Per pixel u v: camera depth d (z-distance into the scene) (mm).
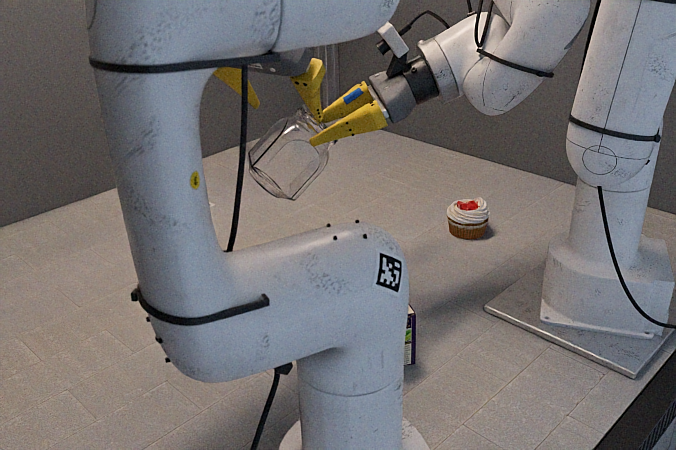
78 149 1160
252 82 1389
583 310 789
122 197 359
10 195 1100
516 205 1122
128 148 334
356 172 1268
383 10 368
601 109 610
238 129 1401
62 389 744
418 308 863
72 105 1128
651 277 757
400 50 761
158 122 322
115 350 803
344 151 1368
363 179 1238
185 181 339
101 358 790
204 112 1326
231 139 1396
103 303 895
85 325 851
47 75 1082
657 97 588
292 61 639
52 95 1098
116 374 764
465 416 688
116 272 966
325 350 463
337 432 473
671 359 763
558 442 653
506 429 670
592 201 753
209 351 380
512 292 872
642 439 657
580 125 629
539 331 799
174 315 369
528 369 750
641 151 619
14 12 1017
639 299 758
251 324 387
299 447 543
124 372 766
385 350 447
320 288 407
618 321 779
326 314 409
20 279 956
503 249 992
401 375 480
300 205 1147
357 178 1242
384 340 443
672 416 737
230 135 1391
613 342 773
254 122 1426
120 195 362
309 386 469
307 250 419
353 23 365
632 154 620
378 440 482
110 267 979
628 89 590
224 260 386
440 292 894
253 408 708
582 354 766
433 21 1276
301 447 540
